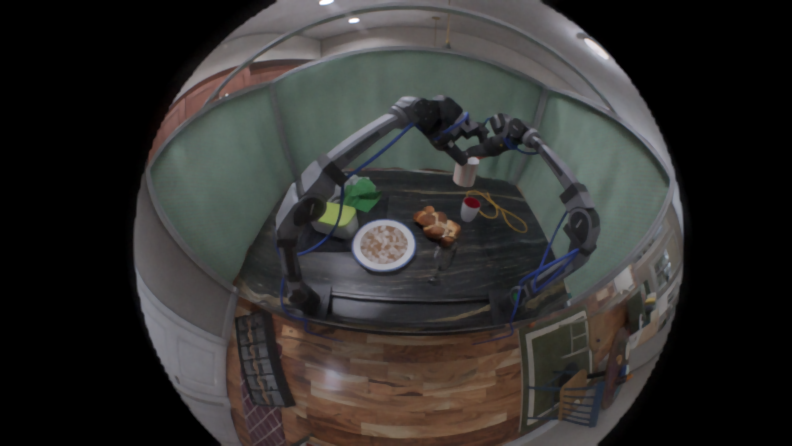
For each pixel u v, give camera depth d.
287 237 0.270
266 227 0.733
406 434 0.677
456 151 0.372
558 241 0.657
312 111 0.670
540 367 0.934
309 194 0.236
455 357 1.116
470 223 0.773
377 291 0.566
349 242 0.682
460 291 0.572
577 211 0.190
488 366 1.041
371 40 1.226
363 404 0.842
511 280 0.595
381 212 0.792
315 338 1.147
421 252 0.668
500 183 1.030
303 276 0.580
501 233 0.744
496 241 0.713
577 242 0.195
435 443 0.604
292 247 0.294
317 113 0.692
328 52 1.276
